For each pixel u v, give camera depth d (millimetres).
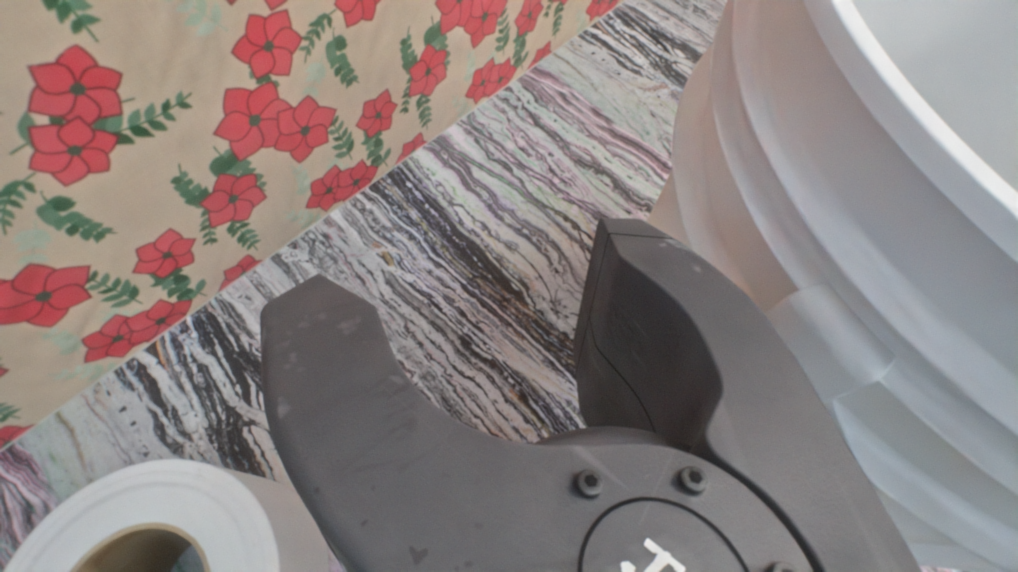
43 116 269
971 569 200
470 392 432
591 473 74
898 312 123
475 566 66
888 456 157
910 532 186
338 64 393
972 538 149
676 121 220
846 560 68
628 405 137
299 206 466
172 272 404
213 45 312
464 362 444
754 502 73
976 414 125
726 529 70
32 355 358
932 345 119
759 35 164
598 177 546
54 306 346
